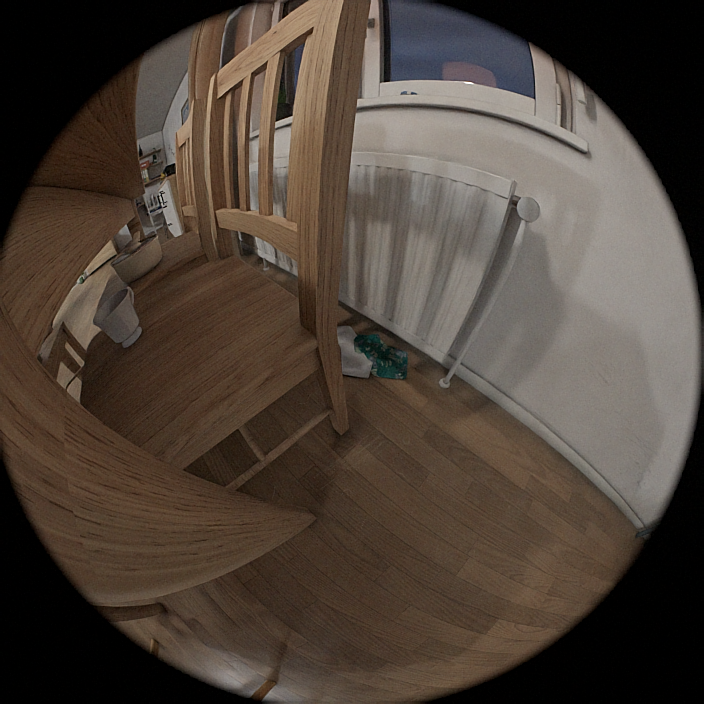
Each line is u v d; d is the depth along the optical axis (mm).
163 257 518
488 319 571
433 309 569
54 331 314
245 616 230
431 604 272
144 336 273
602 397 327
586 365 358
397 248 534
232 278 374
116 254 2448
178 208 1095
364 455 591
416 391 733
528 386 557
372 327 943
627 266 158
